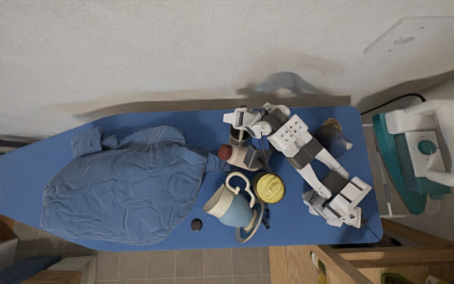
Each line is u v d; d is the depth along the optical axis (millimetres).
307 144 267
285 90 549
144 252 1247
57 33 289
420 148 427
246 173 485
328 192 261
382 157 496
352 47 350
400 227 630
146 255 1243
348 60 395
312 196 381
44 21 265
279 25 288
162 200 379
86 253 1246
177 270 1224
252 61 387
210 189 477
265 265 1229
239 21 277
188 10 254
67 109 656
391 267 456
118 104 622
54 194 348
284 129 261
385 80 502
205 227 457
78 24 272
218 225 458
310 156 266
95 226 360
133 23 274
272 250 1159
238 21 277
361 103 700
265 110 288
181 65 393
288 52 359
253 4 248
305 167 265
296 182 480
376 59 395
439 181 395
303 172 265
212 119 517
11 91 493
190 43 323
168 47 332
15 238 1255
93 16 259
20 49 324
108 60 366
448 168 515
